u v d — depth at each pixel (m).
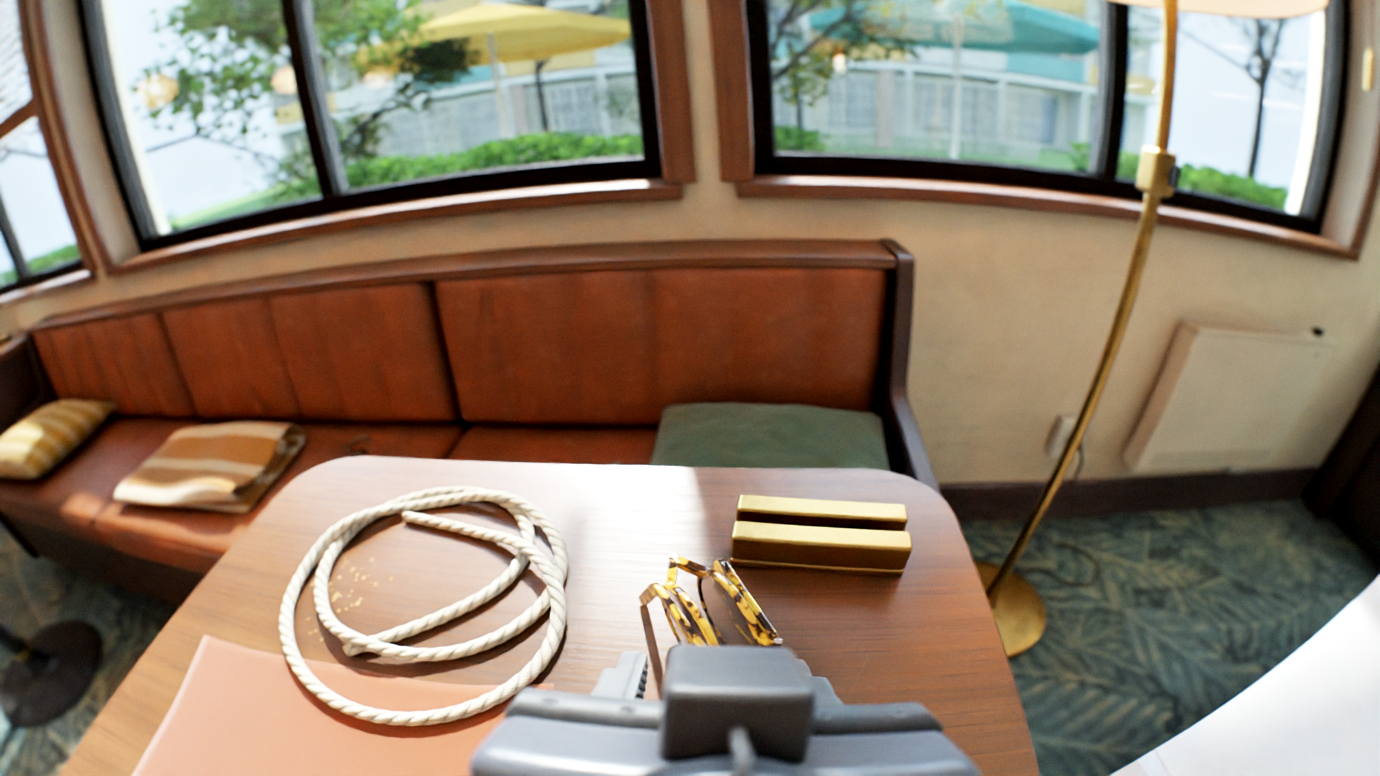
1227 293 0.839
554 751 0.105
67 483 1.020
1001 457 1.197
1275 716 0.147
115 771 0.227
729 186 0.928
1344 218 0.662
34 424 1.078
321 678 0.320
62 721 0.806
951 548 0.388
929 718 0.120
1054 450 1.122
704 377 0.971
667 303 0.921
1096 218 0.830
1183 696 0.731
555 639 0.341
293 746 0.270
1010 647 0.941
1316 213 0.728
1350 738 0.111
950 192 0.841
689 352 0.951
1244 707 0.160
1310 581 0.837
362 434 1.130
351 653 0.335
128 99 1.080
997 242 0.904
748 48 0.847
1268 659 0.715
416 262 1.031
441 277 0.962
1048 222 0.858
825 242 0.930
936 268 0.958
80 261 1.304
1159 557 1.072
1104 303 0.927
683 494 0.478
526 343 0.989
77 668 0.941
